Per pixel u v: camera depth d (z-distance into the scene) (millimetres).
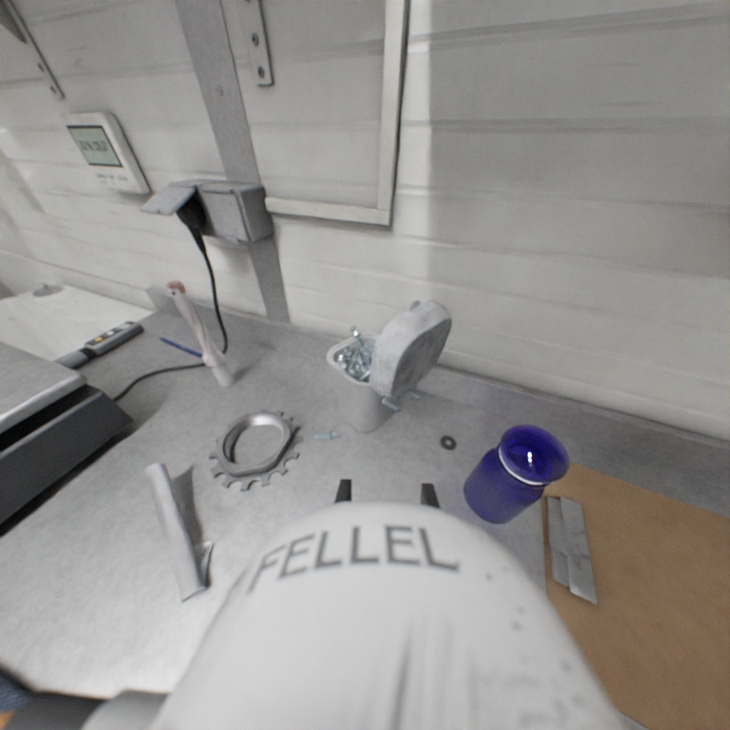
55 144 444
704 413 304
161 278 580
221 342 546
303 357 512
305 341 486
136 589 245
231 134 313
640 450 348
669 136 190
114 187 424
